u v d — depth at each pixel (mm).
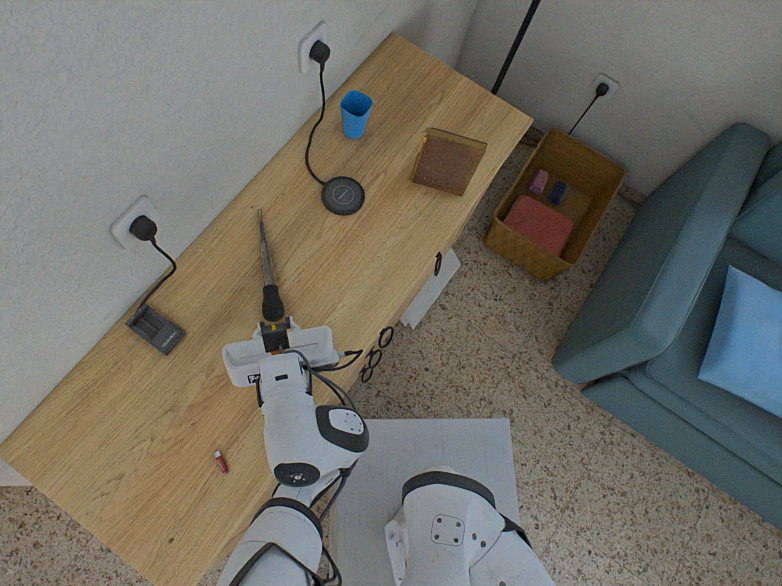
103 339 1063
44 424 999
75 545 1632
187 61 793
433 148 1122
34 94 606
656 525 1826
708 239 1527
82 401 1019
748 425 1522
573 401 1944
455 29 1920
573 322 1927
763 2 1445
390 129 1303
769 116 1665
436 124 1322
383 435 1147
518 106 2226
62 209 754
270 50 967
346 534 1074
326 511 891
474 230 2143
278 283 1140
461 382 1926
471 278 2070
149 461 996
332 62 1216
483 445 1161
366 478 1114
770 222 1592
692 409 1538
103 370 1043
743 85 1639
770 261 1699
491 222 1987
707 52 1627
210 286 1122
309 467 806
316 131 1279
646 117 1917
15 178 653
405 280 1172
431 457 1141
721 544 1827
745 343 1483
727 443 1560
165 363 1059
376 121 1307
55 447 988
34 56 578
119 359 1053
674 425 1683
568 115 2111
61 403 1014
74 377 1033
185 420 1027
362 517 1087
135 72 717
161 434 1014
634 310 1455
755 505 1781
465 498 757
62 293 869
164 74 767
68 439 995
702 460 1758
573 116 2101
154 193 923
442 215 1236
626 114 1955
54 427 999
